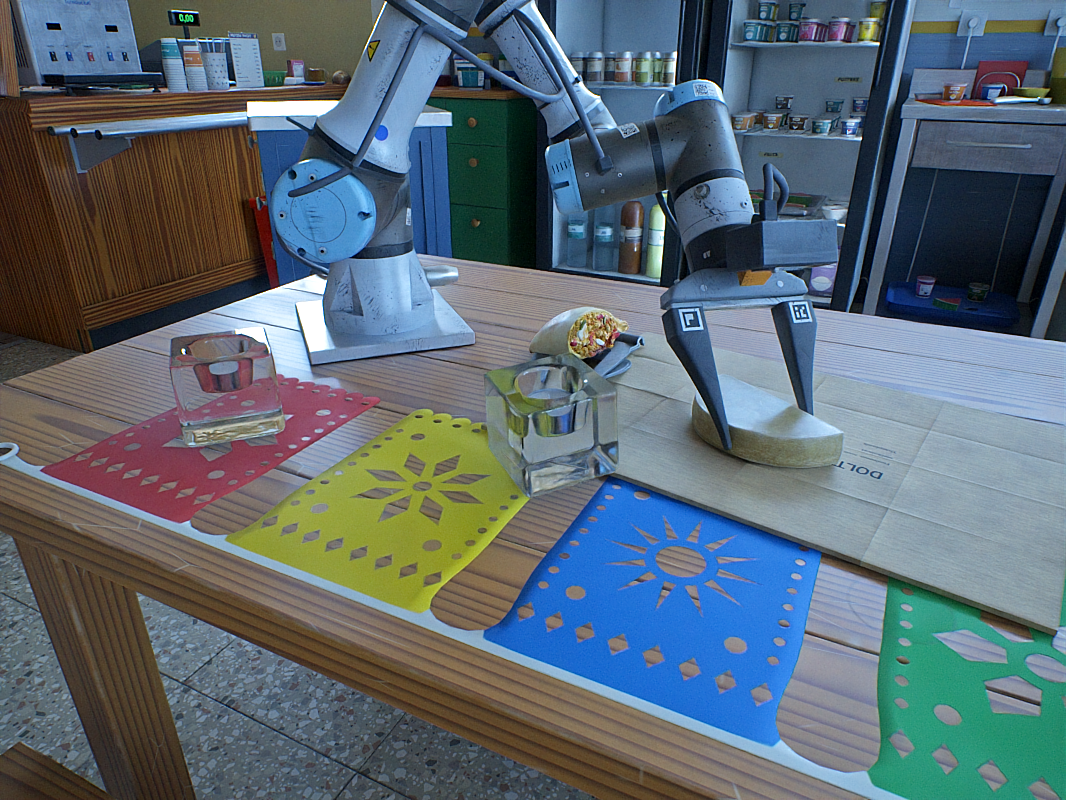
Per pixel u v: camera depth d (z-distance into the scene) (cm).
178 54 285.8
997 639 40.6
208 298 322.6
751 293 59.6
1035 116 217.4
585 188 62.9
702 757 33.7
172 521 50.5
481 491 54.2
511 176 324.0
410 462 58.1
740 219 59.0
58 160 250.9
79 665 71.0
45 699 129.1
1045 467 56.8
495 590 44.2
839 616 42.3
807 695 37.1
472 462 58.1
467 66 312.2
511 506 52.4
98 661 70.5
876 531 49.0
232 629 45.1
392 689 39.8
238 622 44.5
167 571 46.0
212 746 120.5
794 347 59.9
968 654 39.7
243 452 59.3
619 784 34.4
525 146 330.0
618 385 70.6
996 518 50.5
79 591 67.2
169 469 56.8
